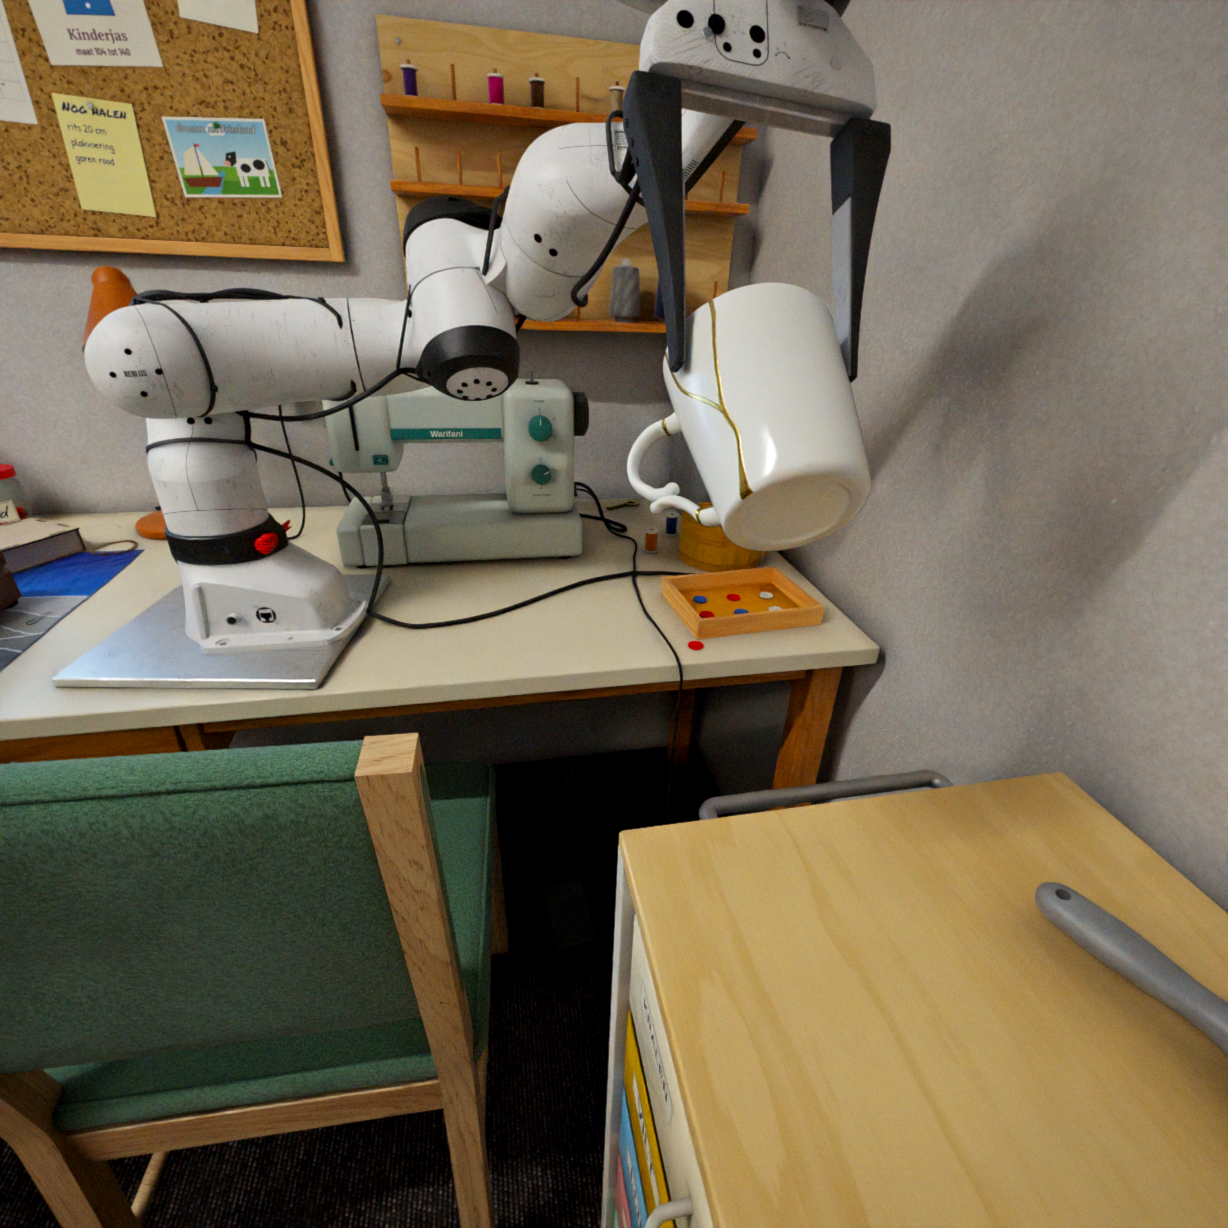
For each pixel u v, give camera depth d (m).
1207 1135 0.332
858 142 0.315
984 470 0.704
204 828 0.395
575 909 1.301
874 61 0.847
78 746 0.739
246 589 0.775
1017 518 0.664
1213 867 0.499
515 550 1.081
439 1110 1.013
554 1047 1.102
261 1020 0.540
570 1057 1.089
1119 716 0.568
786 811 0.526
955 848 0.497
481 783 0.998
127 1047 0.532
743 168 1.186
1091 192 0.562
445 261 0.657
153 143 0.993
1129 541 0.549
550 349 1.265
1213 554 0.485
